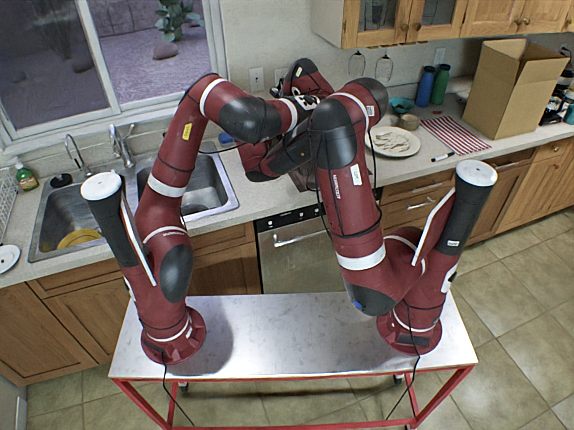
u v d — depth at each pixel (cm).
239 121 77.2
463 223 73.0
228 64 158.2
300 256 170.0
